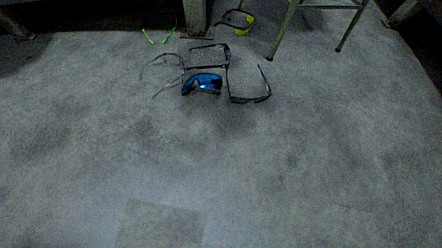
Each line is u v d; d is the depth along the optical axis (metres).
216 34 0.644
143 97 0.499
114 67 0.549
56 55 0.571
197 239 0.346
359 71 0.606
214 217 0.368
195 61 0.572
